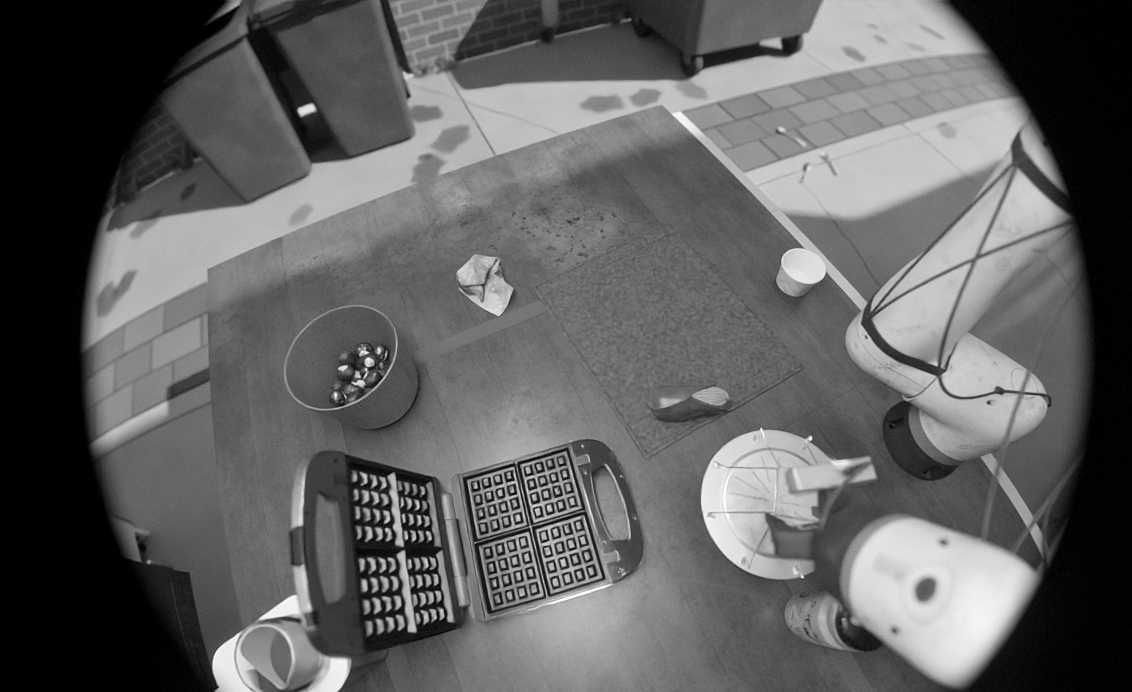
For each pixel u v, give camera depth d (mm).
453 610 596
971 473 724
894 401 795
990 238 401
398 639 474
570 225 1014
